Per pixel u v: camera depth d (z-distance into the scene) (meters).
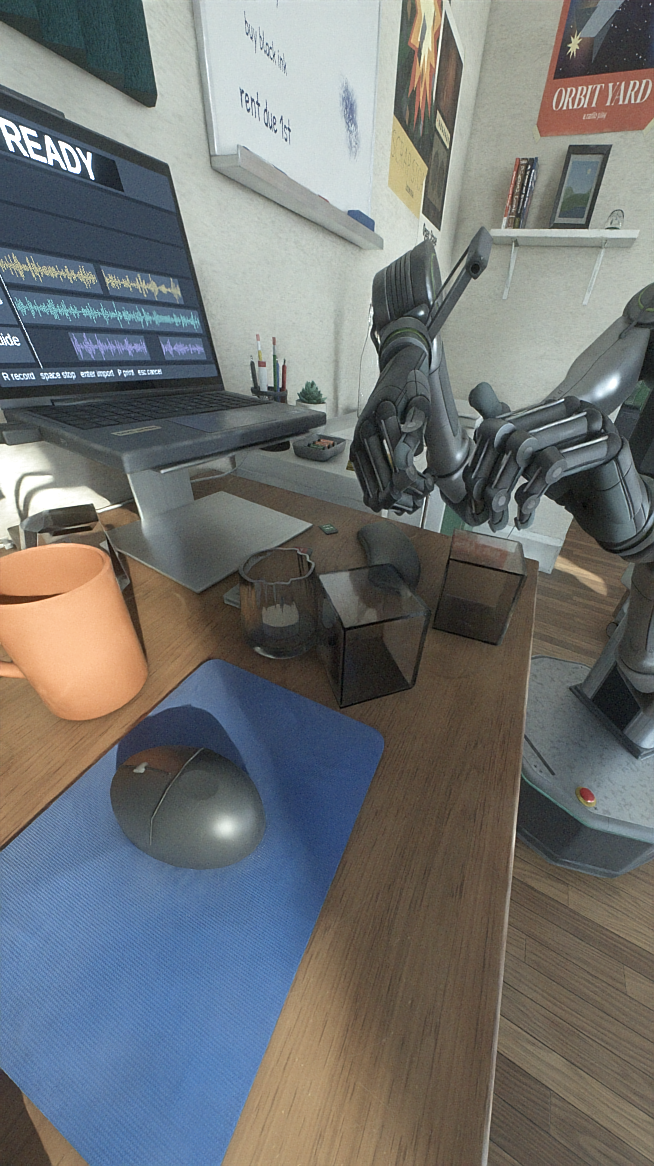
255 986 0.167
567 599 2.022
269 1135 0.139
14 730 0.260
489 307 1.750
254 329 0.754
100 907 0.184
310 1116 0.144
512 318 1.732
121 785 0.206
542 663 1.166
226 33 0.532
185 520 0.530
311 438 0.811
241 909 0.188
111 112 0.449
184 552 0.459
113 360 0.432
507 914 0.201
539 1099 0.666
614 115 1.324
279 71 0.627
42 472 0.490
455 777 0.260
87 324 0.405
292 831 0.219
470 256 0.332
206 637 0.351
